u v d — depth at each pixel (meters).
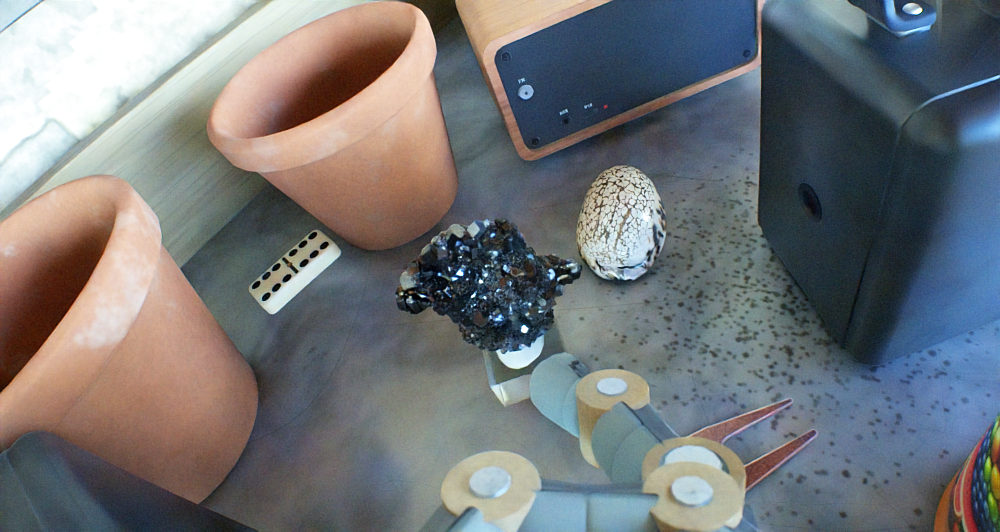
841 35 0.137
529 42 0.263
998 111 0.108
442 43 0.459
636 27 0.270
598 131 0.306
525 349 0.212
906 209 0.128
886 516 0.156
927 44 0.124
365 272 0.302
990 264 0.145
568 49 0.270
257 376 0.276
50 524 0.111
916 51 0.124
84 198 0.228
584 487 0.079
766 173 0.204
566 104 0.291
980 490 0.112
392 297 0.284
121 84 0.365
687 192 0.268
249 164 0.239
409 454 0.222
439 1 0.469
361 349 0.267
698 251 0.244
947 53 0.120
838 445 0.175
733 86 0.310
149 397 0.191
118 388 0.177
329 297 0.298
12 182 0.337
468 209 0.310
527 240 0.280
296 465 0.235
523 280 0.172
